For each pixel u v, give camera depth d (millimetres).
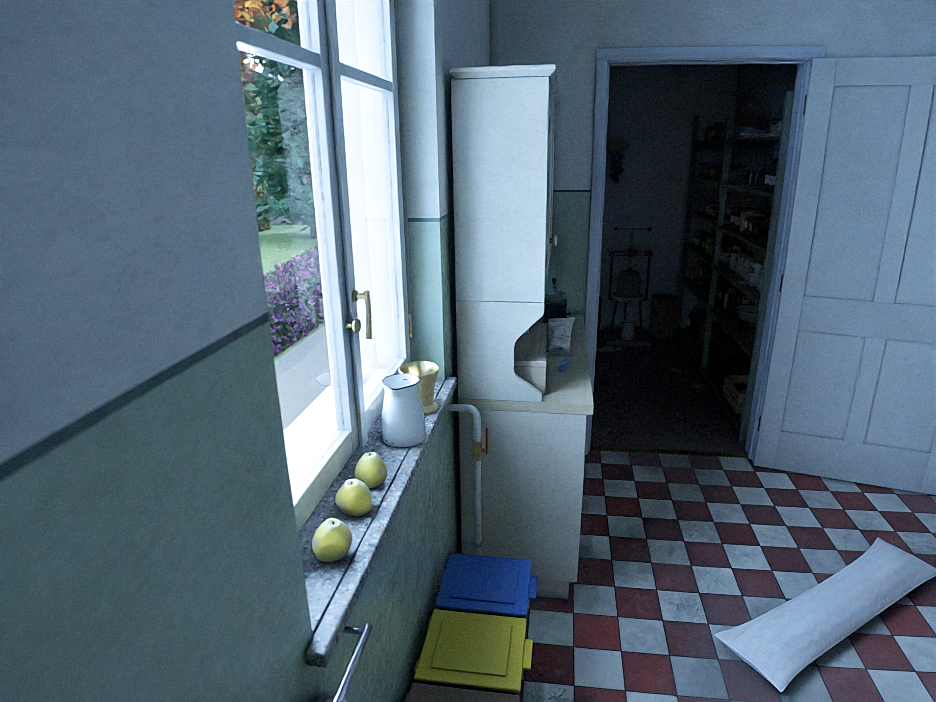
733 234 3789
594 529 2742
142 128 501
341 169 1207
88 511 456
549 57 2789
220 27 608
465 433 2140
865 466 2996
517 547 2264
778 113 3956
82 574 449
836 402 2978
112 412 480
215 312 627
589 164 2919
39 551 408
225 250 642
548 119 1759
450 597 1760
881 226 2666
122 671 493
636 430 3707
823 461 3078
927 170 2524
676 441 3554
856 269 2763
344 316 1290
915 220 2601
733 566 2463
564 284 3133
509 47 2803
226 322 650
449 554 1960
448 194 1900
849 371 2909
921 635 2045
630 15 2675
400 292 1770
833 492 2970
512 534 2248
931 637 2032
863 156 2613
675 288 5545
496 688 1454
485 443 2140
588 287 3104
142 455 519
